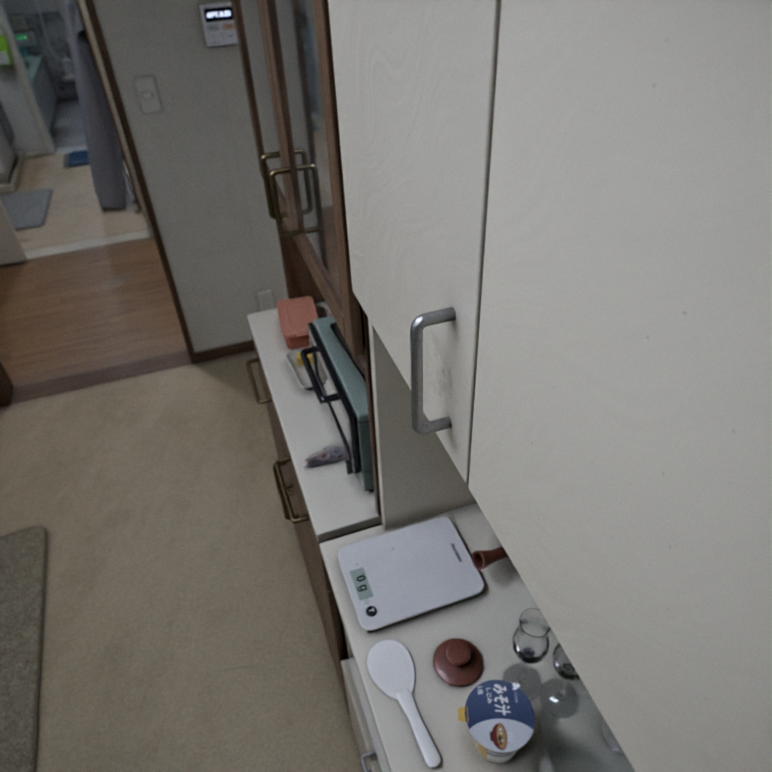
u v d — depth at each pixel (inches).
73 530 89.74
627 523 13.26
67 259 153.13
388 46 19.93
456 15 15.13
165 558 85.55
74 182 191.35
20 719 69.46
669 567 12.20
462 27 14.99
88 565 85.11
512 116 13.78
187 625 77.85
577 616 16.65
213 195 101.69
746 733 11.18
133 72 87.90
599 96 10.88
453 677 37.51
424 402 25.59
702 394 10.21
